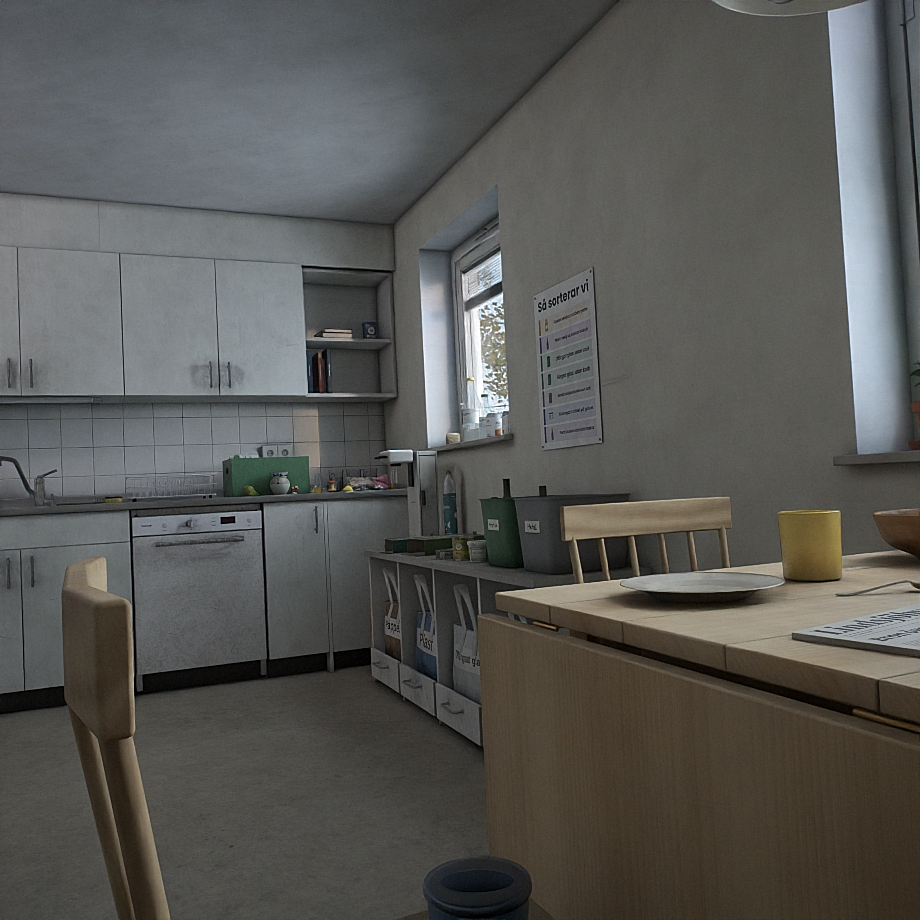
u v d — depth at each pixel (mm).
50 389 3918
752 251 2090
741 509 2156
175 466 4445
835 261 1854
